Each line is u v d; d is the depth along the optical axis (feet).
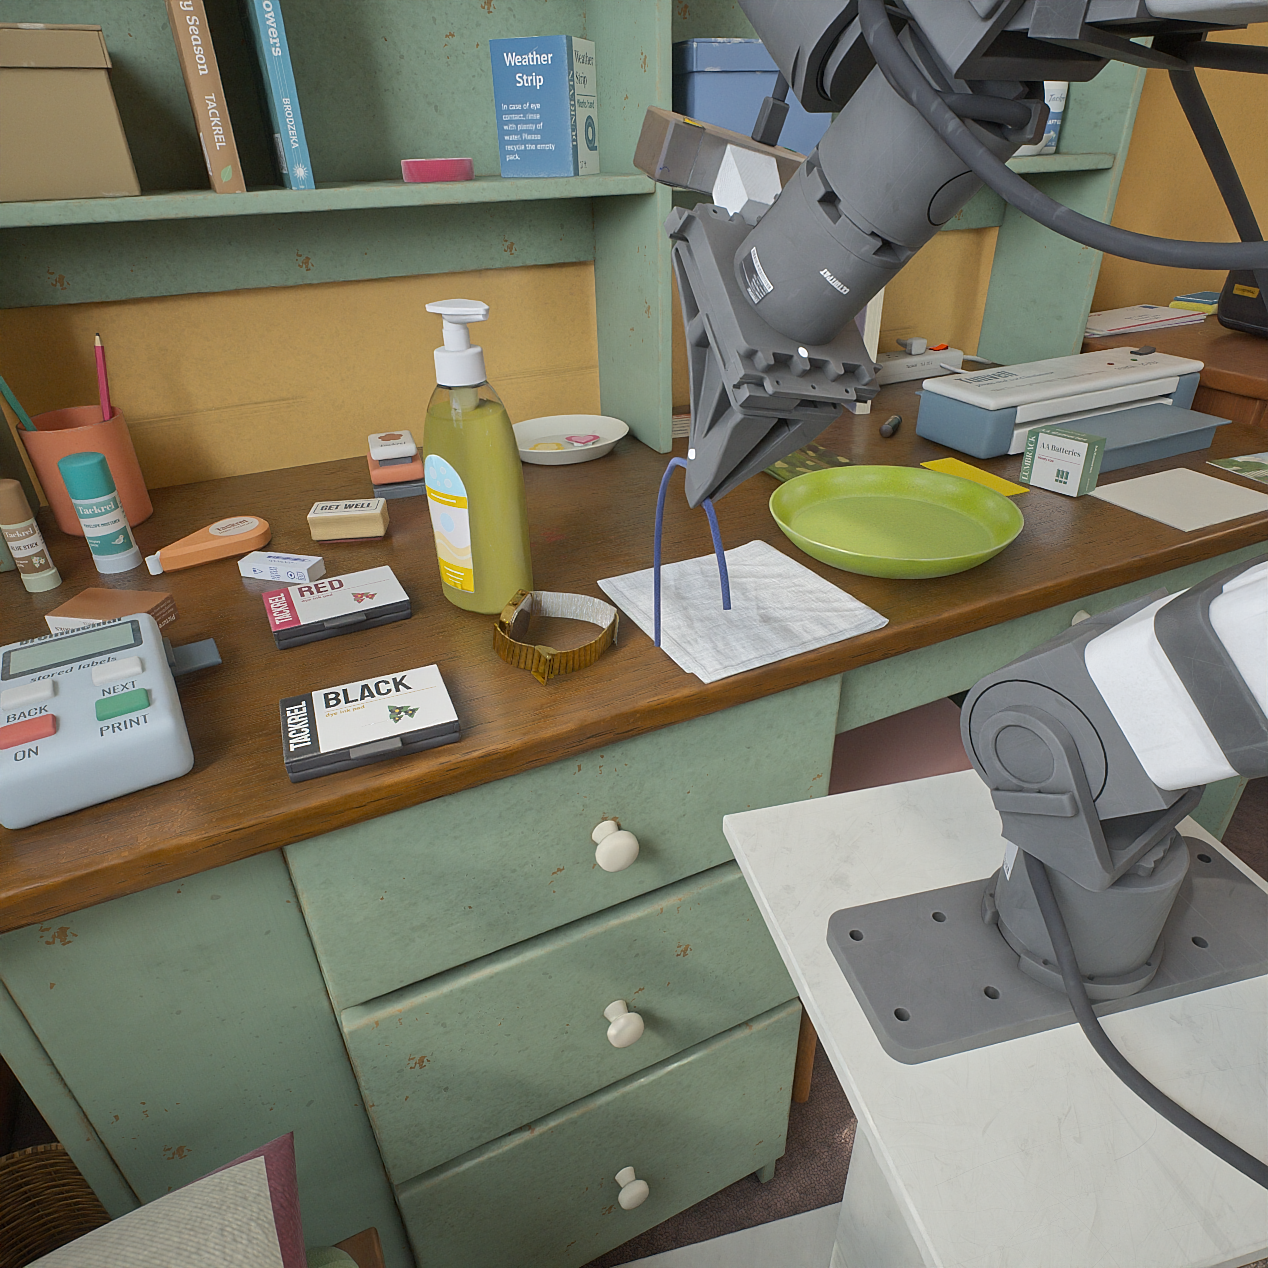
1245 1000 1.141
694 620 1.991
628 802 1.893
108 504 2.254
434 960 1.853
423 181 2.503
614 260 3.049
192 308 2.811
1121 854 1.010
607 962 2.121
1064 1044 1.092
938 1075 1.060
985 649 2.313
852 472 2.630
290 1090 1.934
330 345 3.044
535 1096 2.246
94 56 1.987
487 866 1.795
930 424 3.077
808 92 1.045
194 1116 1.843
